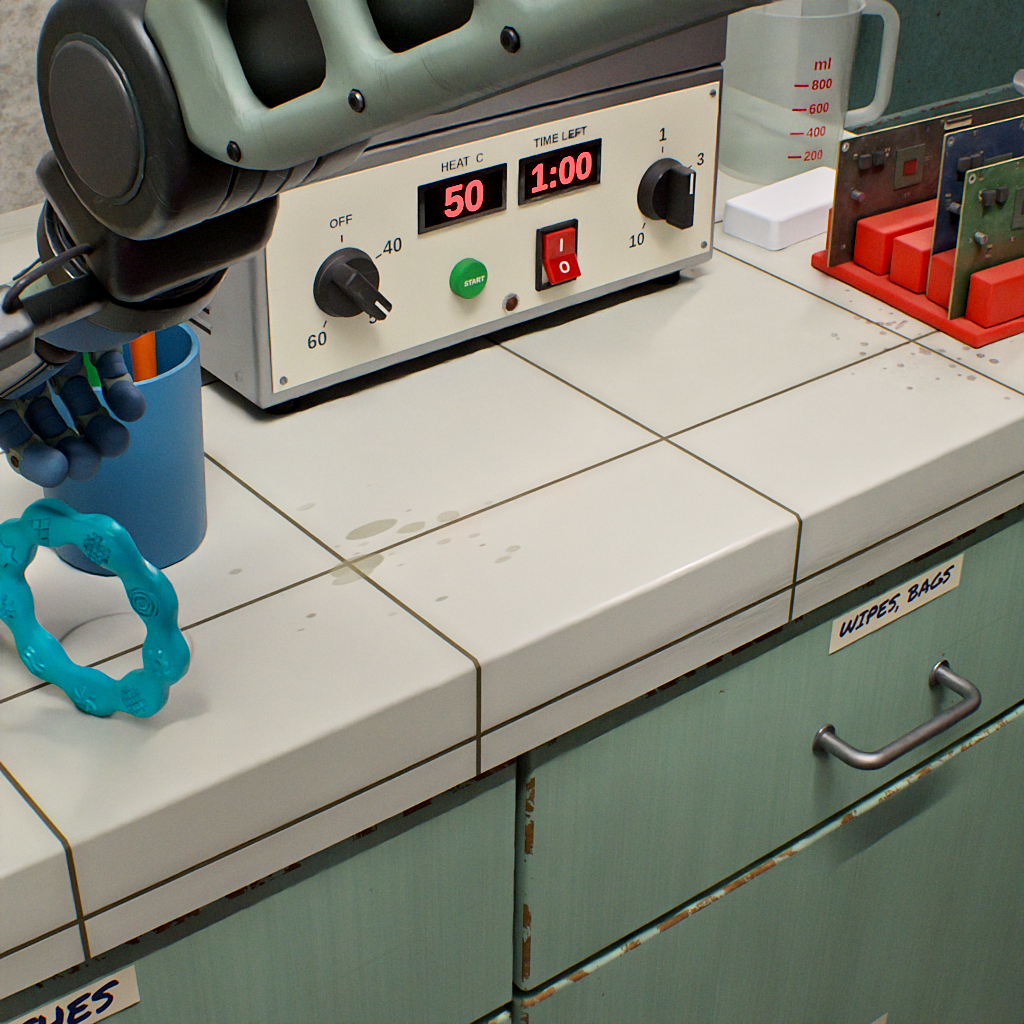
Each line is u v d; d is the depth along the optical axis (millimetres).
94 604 842
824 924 1132
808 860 1083
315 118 452
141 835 724
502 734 839
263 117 469
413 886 858
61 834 706
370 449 968
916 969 1250
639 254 1103
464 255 1016
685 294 1138
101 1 502
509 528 903
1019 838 1265
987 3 1869
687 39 1054
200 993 797
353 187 948
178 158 505
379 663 807
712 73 1079
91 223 565
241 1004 817
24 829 708
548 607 845
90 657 807
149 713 751
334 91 442
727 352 1070
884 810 1117
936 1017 1310
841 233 1145
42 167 577
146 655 732
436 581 863
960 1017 1340
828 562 947
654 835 967
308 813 780
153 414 823
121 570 719
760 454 968
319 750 768
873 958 1198
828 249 1173
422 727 802
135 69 498
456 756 825
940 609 1057
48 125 548
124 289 573
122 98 505
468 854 874
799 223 1206
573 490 935
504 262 1037
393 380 1035
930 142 1158
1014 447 1019
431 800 841
